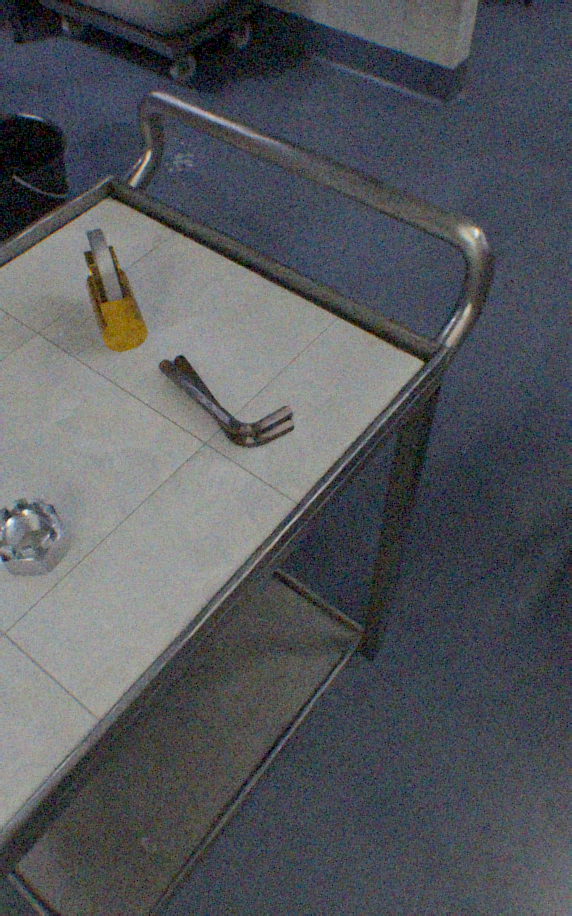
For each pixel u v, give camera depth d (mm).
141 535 547
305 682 1139
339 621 1197
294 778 1197
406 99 2429
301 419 611
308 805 1174
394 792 1184
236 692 1131
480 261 616
